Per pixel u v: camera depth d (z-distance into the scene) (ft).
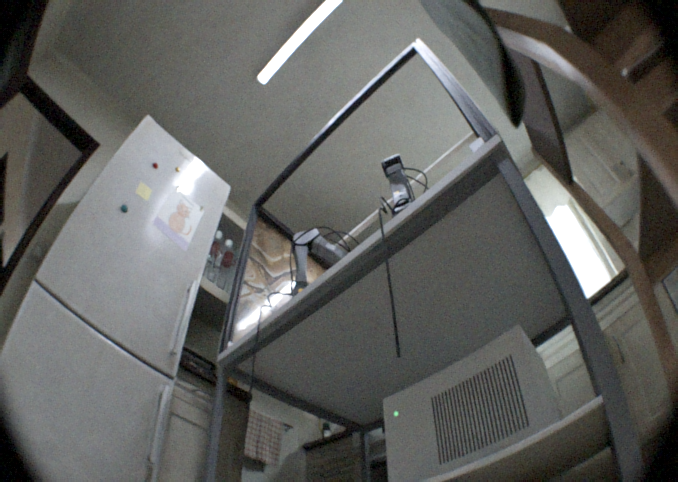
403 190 3.751
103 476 2.411
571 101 7.825
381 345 4.102
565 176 2.303
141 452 2.962
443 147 9.017
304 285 4.358
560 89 7.649
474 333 4.045
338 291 3.298
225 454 4.588
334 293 3.315
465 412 2.243
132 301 3.884
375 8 6.775
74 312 3.110
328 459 6.899
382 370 4.495
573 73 0.866
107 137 7.067
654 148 0.507
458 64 7.546
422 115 8.453
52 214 5.044
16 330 2.289
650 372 2.999
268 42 7.227
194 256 5.152
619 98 0.634
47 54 5.885
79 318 3.174
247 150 9.004
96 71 7.021
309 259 7.388
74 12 5.753
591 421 1.370
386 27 7.058
